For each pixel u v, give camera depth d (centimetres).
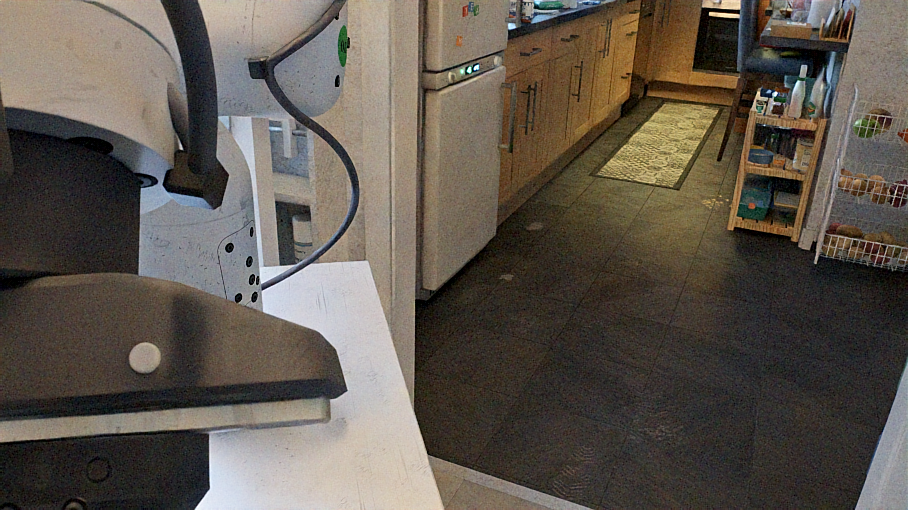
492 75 264.4
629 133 502.0
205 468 15.4
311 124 45.6
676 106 587.3
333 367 15.0
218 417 14.7
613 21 445.9
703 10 575.0
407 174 157.5
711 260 307.5
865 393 218.8
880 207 303.0
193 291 13.8
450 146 242.7
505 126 304.2
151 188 17.9
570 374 224.9
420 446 51.4
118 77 15.0
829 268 303.4
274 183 157.8
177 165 16.8
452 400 210.8
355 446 51.2
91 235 14.8
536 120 341.9
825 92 312.6
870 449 194.2
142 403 13.9
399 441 51.8
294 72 42.4
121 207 15.8
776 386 221.4
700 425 202.7
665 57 601.0
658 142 481.4
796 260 310.1
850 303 274.1
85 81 14.3
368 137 149.9
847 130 271.7
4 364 13.1
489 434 196.9
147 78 15.8
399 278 164.4
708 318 260.3
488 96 265.0
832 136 301.0
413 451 50.9
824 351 241.1
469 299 268.8
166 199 18.7
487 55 261.4
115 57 15.0
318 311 69.0
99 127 14.4
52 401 13.1
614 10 440.7
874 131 268.0
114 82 14.9
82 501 13.2
